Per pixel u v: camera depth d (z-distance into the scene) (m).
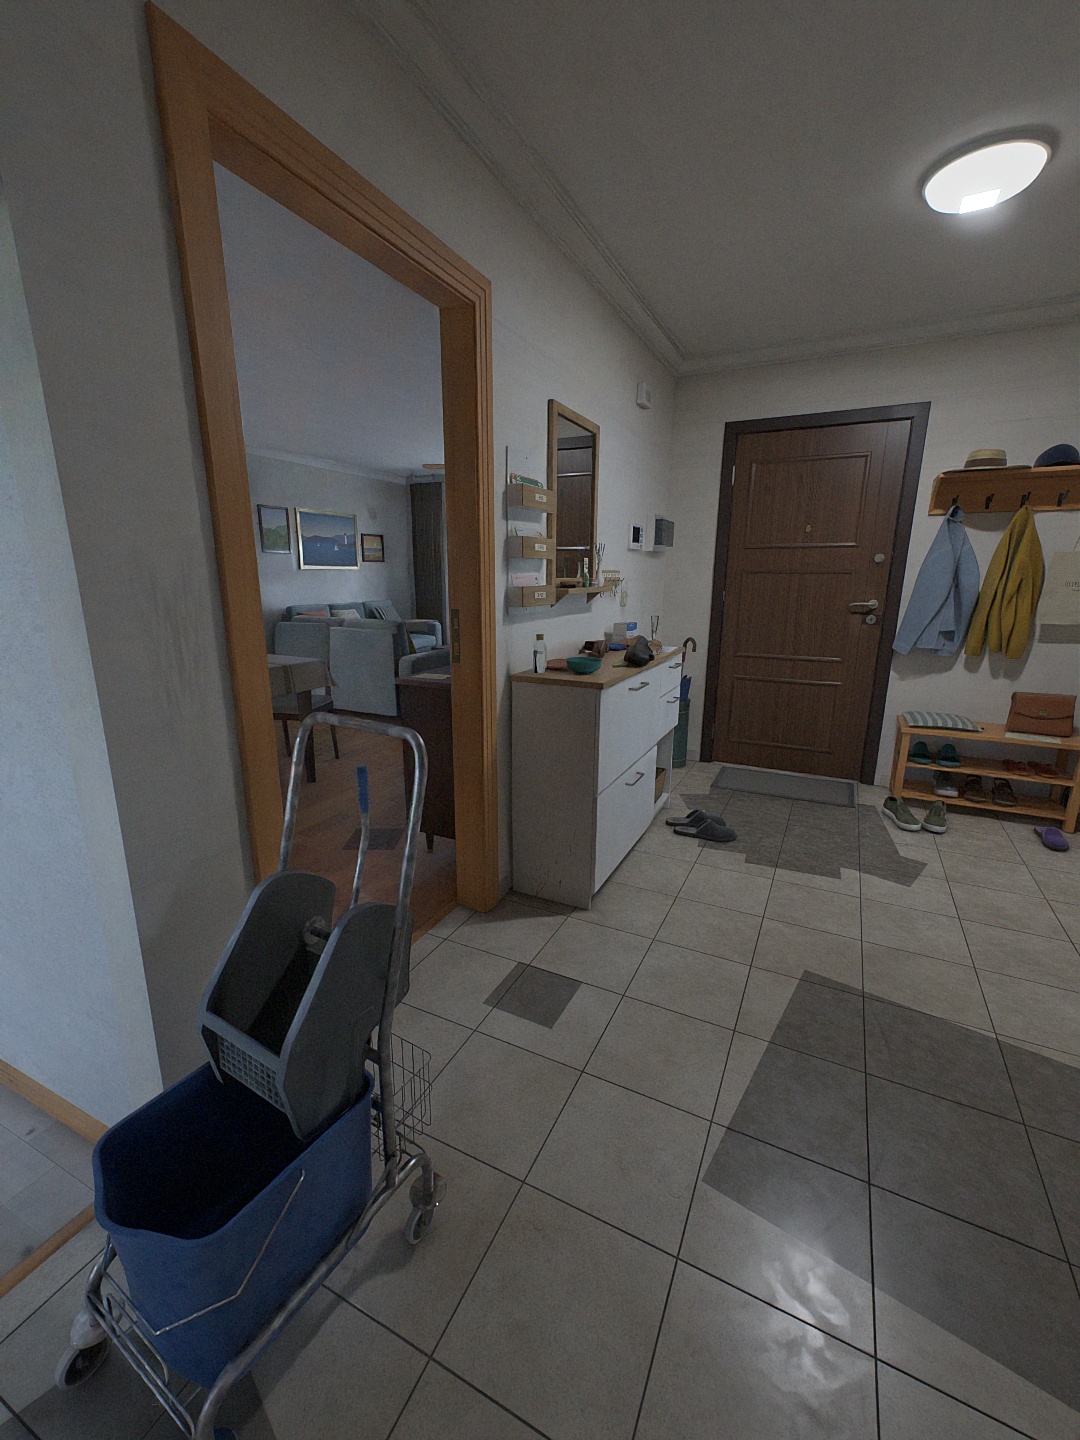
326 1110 1.019
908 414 3.354
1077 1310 1.123
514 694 2.329
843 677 3.782
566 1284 1.146
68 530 0.986
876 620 3.640
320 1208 1.000
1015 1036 1.766
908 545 3.479
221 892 1.312
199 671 1.210
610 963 2.067
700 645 4.120
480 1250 1.201
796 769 4.020
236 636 1.254
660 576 4.045
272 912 1.131
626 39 1.538
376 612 7.962
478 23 1.497
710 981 1.981
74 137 0.943
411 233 1.583
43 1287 1.145
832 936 2.233
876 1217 1.270
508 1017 1.815
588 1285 1.145
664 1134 1.446
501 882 2.459
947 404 3.287
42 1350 1.056
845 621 3.708
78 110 0.945
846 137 1.877
